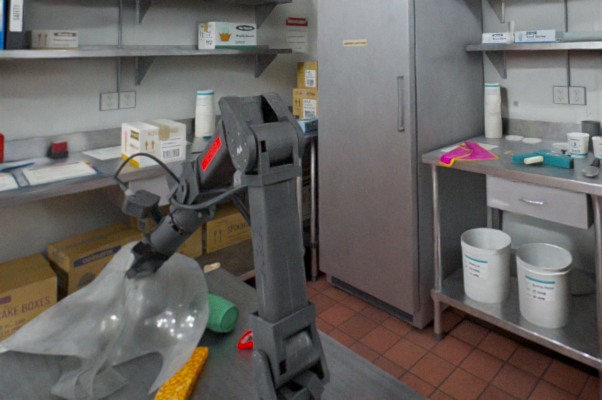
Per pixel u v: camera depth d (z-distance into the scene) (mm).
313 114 2857
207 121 2635
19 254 2063
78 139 2249
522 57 2540
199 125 2621
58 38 2116
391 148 2181
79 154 2177
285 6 3347
